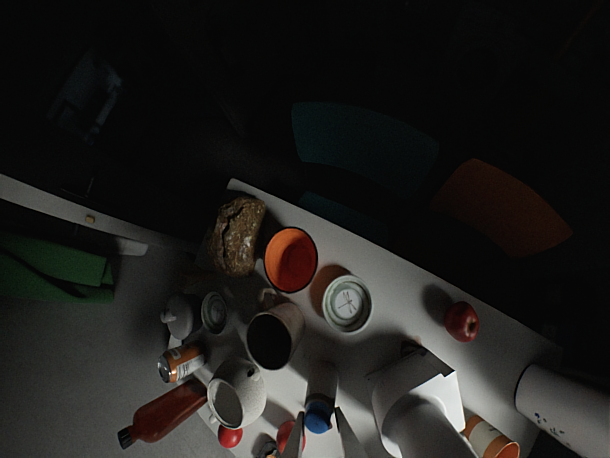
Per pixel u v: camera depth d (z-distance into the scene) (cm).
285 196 120.7
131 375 22.7
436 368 15.1
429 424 9.3
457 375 16.4
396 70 101.9
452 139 94.2
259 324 23.5
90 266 24.9
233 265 26.6
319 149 44.4
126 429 9.9
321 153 45.4
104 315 28.2
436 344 19.5
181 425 21.8
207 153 168.4
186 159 182.6
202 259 36.9
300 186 119.4
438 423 8.9
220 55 81.2
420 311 21.9
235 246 26.4
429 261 47.5
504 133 56.6
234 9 73.5
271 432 22.0
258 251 31.0
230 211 27.8
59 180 12.4
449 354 18.1
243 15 67.7
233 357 25.8
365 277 26.3
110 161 47.5
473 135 81.6
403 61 100.7
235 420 20.1
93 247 30.8
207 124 191.0
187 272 26.5
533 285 43.3
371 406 19.7
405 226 91.7
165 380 19.1
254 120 153.0
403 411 13.0
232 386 19.5
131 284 48.8
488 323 16.6
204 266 36.2
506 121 52.7
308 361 24.9
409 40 98.7
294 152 129.8
